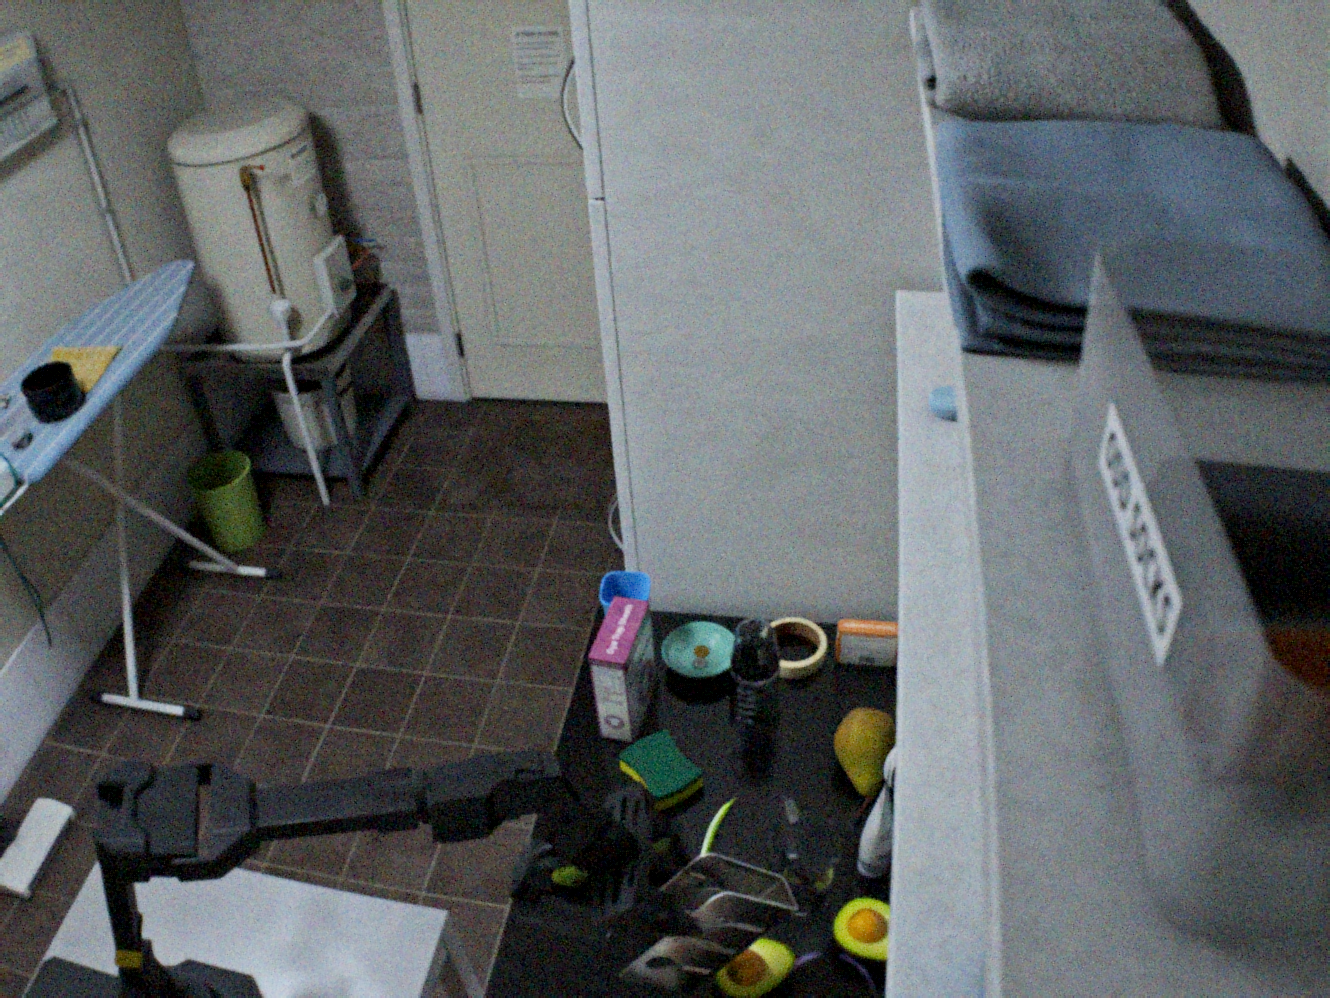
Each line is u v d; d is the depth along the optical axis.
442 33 2.834
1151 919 0.255
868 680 1.401
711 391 1.309
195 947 1.125
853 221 1.141
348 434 3.102
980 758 0.318
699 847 1.218
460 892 2.167
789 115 1.079
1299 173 0.584
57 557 2.577
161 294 2.499
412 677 2.654
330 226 2.998
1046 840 0.278
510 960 1.113
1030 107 0.667
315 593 2.912
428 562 2.988
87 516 2.696
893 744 1.250
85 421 2.081
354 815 0.825
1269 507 0.319
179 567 3.004
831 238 1.158
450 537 3.067
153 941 1.130
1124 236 0.518
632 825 0.939
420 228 3.233
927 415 0.966
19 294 2.367
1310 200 0.569
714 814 1.253
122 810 0.778
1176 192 0.554
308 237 2.878
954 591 0.790
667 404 1.332
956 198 0.517
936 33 0.713
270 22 2.871
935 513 0.860
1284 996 0.232
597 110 1.119
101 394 2.150
